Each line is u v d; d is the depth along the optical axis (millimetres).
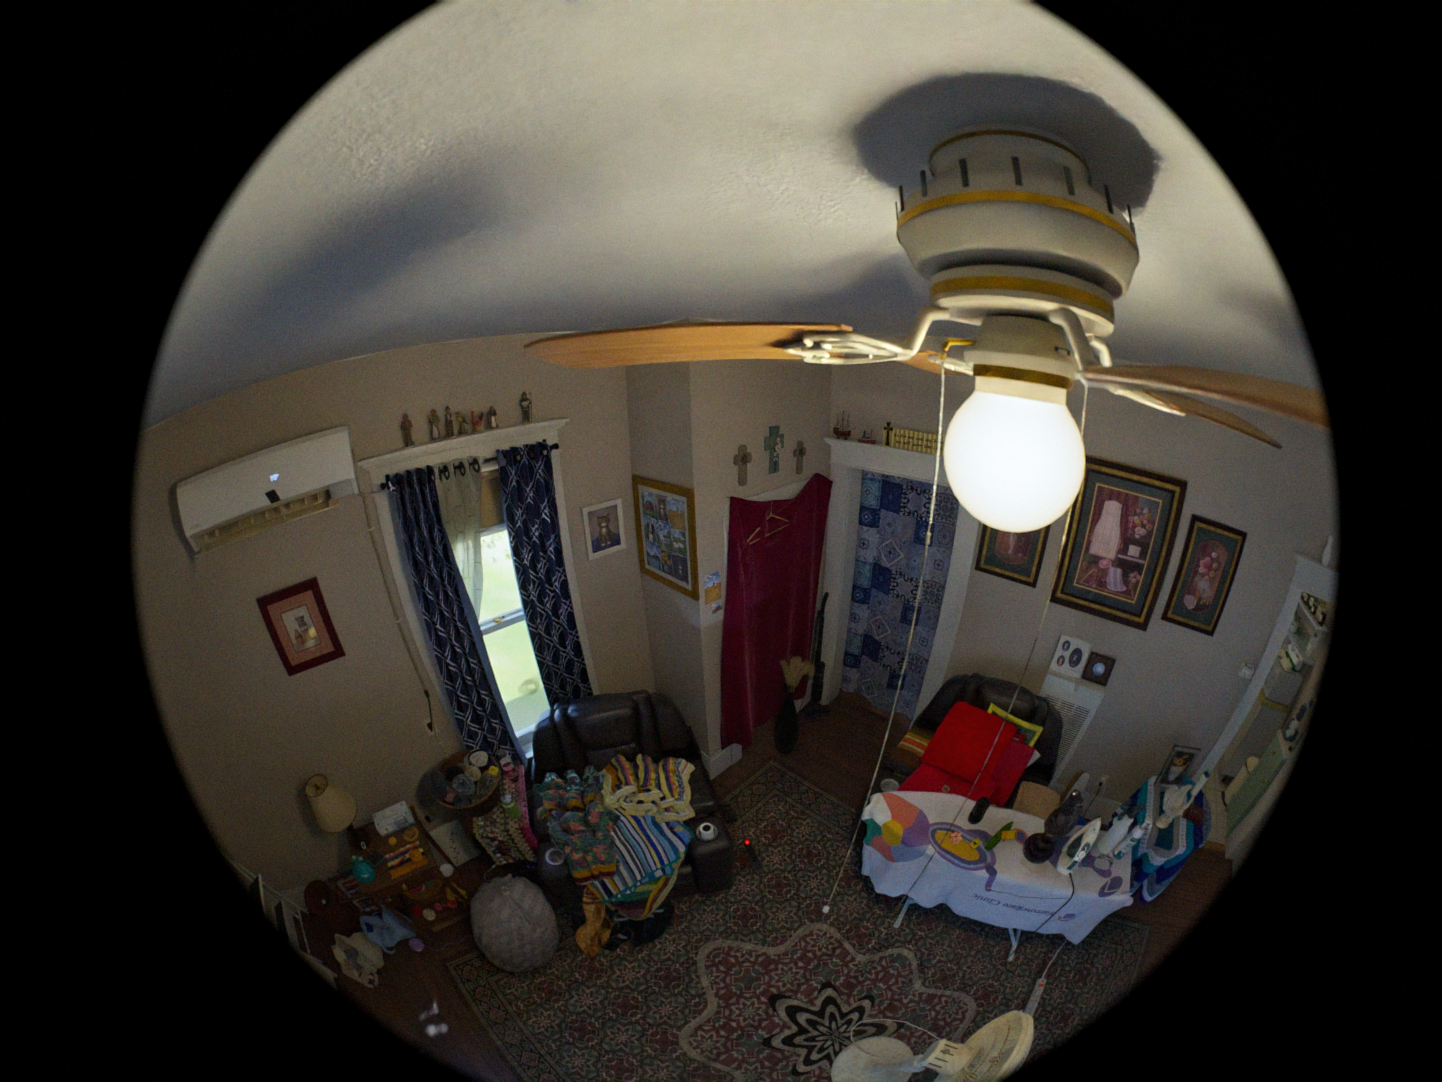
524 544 1949
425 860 1318
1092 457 1721
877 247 709
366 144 170
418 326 1075
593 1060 862
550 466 1967
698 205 530
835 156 361
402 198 301
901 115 254
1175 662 1514
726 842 1786
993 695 2057
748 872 2109
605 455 2330
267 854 898
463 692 1846
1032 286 265
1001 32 102
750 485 2422
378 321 843
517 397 1881
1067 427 328
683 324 357
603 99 235
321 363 1114
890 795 1710
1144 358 1244
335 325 713
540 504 1987
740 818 2507
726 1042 1055
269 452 943
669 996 1313
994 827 1425
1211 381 98
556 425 2011
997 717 1878
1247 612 1127
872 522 3096
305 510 1160
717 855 1764
